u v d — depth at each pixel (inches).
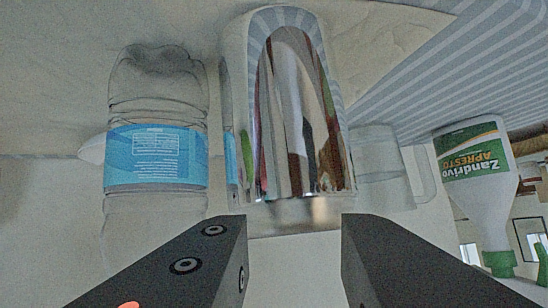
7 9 5.70
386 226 3.89
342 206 5.36
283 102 5.39
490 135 14.40
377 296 2.55
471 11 7.20
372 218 4.15
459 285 2.67
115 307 2.53
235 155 5.62
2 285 14.13
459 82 10.99
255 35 5.79
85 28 6.38
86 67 7.76
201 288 2.73
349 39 7.64
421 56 8.96
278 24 5.78
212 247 3.48
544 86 12.17
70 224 15.65
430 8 6.95
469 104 13.30
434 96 12.02
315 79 5.66
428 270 2.91
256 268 18.30
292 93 5.44
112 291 2.74
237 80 5.82
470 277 2.78
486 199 14.41
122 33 6.63
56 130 11.44
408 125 15.36
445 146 15.83
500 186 14.01
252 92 5.58
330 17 6.78
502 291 2.58
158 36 6.84
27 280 14.49
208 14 6.31
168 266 3.12
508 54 9.37
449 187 15.69
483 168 14.37
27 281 14.48
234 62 5.94
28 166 15.67
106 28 6.44
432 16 7.10
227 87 6.04
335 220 5.34
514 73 10.73
